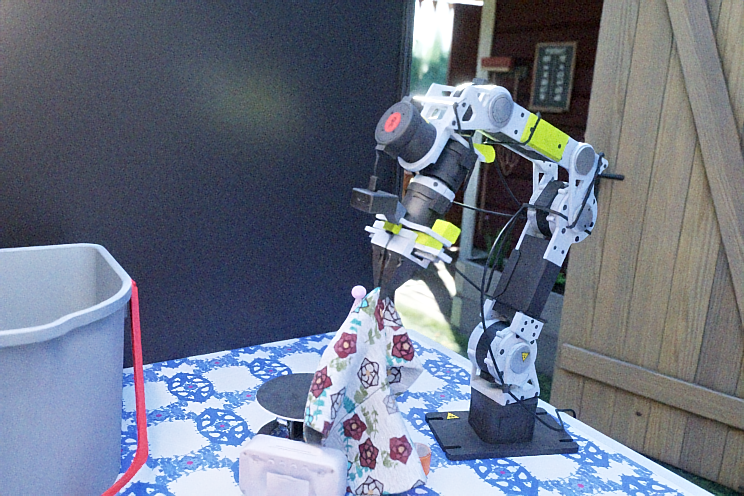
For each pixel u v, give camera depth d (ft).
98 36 3.413
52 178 3.446
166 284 3.916
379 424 2.794
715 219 7.274
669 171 7.524
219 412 3.447
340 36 4.173
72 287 3.271
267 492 2.707
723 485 7.611
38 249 3.166
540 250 3.160
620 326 8.157
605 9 7.753
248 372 3.941
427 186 2.695
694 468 7.799
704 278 7.433
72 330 2.350
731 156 7.031
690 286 7.544
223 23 3.750
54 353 2.309
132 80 3.552
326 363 2.735
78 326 2.368
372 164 4.529
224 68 3.812
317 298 4.532
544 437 3.324
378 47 4.344
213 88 3.803
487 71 16.216
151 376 3.814
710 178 7.195
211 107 3.822
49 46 3.302
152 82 3.611
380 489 2.765
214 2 3.696
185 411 3.436
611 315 8.214
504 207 16.225
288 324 4.450
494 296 3.270
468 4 16.889
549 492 2.921
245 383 3.795
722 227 7.183
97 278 3.247
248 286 4.219
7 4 3.167
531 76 15.133
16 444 2.315
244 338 4.289
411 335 4.697
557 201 3.123
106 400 2.600
